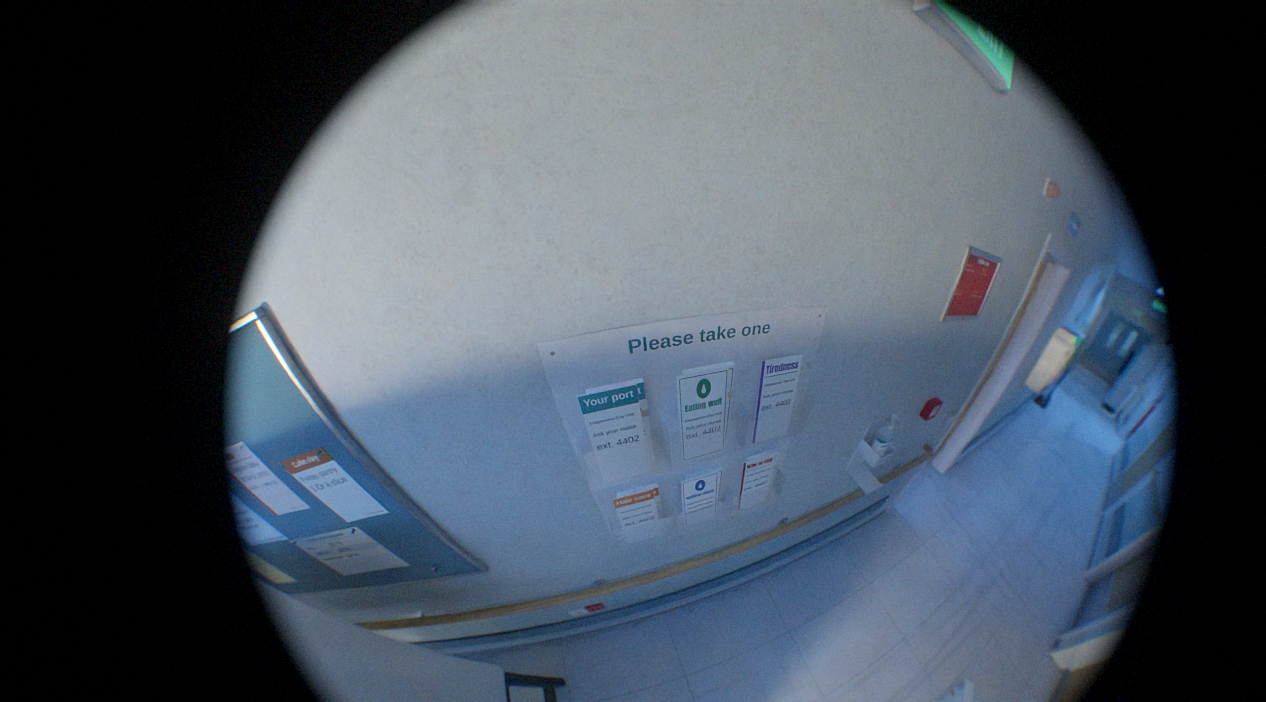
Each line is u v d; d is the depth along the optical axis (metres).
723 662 1.340
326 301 0.210
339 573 0.460
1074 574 1.338
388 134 0.150
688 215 0.355
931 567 1.685
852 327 0.608
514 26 0.135
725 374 0.531
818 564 1.801
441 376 0.353
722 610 1.583
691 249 0.389
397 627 0.626
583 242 0.331
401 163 0.177
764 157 0.327
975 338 0.915
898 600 1.539
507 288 0.326
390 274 0.242
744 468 0.753
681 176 0.317
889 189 0.409
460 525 0.550
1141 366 2.607
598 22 0.161
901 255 0.521
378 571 0.518
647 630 1.473
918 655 1.241
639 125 0.258
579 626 1.253
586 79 0.203
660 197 0.327
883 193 0.412
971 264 0.614
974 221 0.521
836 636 1.416
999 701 0.882
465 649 1.134
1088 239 0.911
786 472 0.913
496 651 1.242
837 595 1.620
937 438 1.491
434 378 0.349
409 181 0.193
